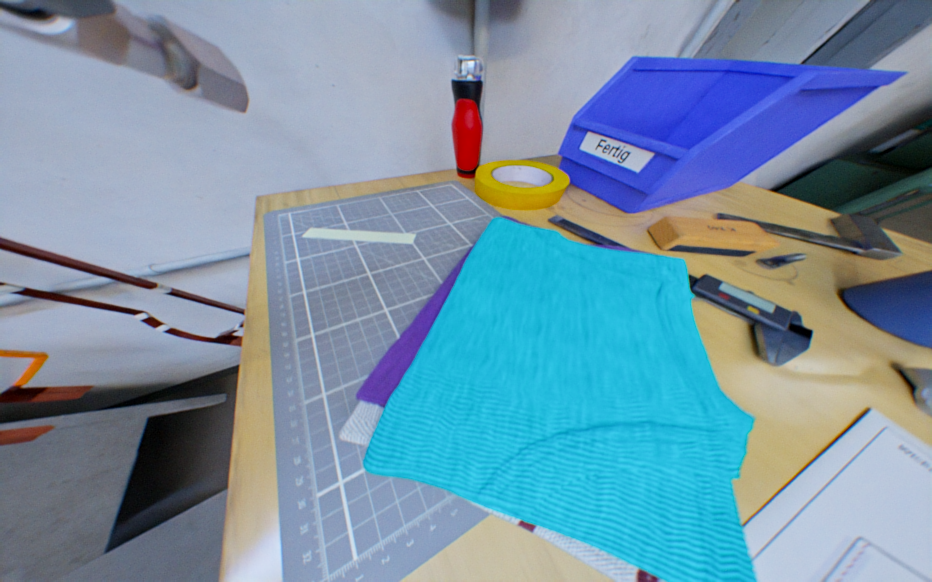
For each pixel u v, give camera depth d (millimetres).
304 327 123
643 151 175
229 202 271
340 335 121
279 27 170
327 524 74
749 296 140
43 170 189
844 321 143
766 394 111
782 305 150
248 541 73
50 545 379
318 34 180
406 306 135
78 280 275
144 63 93
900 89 815
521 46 242
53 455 424
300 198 222
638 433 82
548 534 75
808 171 1608
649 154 173
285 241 172
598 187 234
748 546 76
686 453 81
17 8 64
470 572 71
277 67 188
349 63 202
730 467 82
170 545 176
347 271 153
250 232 318
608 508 75
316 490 80
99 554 414
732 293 141
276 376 105
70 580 138
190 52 99
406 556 70
